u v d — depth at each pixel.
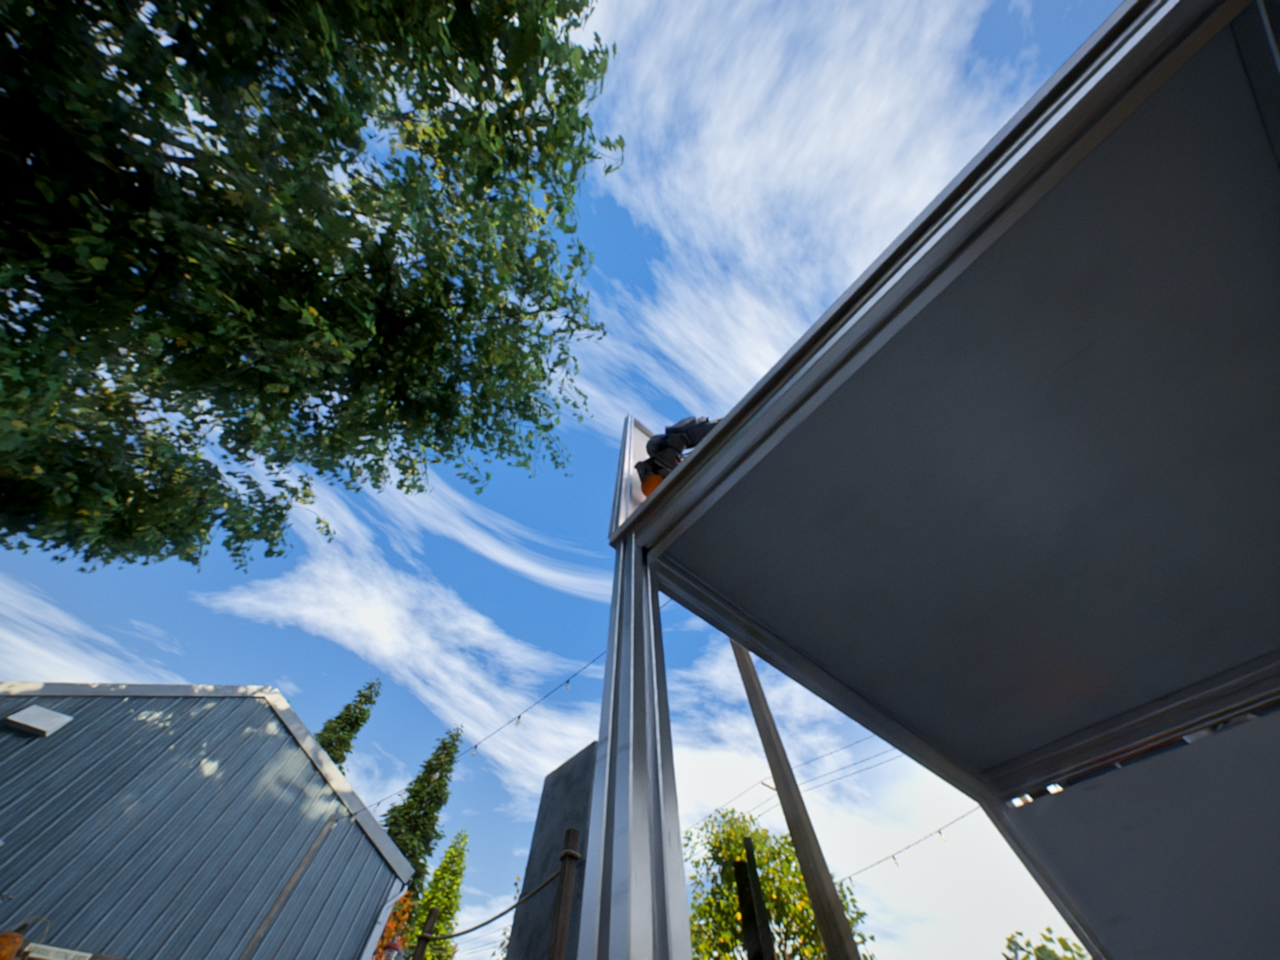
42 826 4.989
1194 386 0.462
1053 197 0.379
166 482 4.977
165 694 6.506
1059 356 0.449
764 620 0.658
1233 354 0.444
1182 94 0.343
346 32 2.580
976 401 0.475
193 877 5.428
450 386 4.618
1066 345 0.443
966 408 0.480
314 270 3.212
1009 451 0.505
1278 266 0.403
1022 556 0.585
